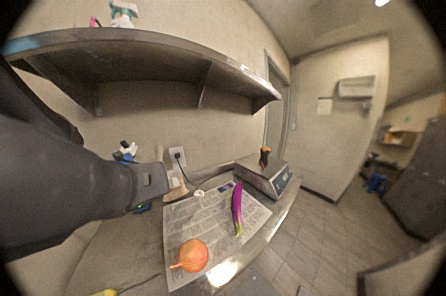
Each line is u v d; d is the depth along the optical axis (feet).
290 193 1.126
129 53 0.281
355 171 1.550
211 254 0.488
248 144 2.360
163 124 1.070
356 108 1.209
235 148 2.098
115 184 0.174
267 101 1.576
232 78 0.992
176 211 0.914
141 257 0.337
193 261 0.329
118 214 0.173
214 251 0.514
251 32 1.150
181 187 1.167
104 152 0.637
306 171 3.661
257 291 0.702
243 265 0.394
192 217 0.860
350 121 1.526
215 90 1.344
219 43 0.982
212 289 0.241
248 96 1.703
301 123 3.484
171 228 0.683
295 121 3.745
